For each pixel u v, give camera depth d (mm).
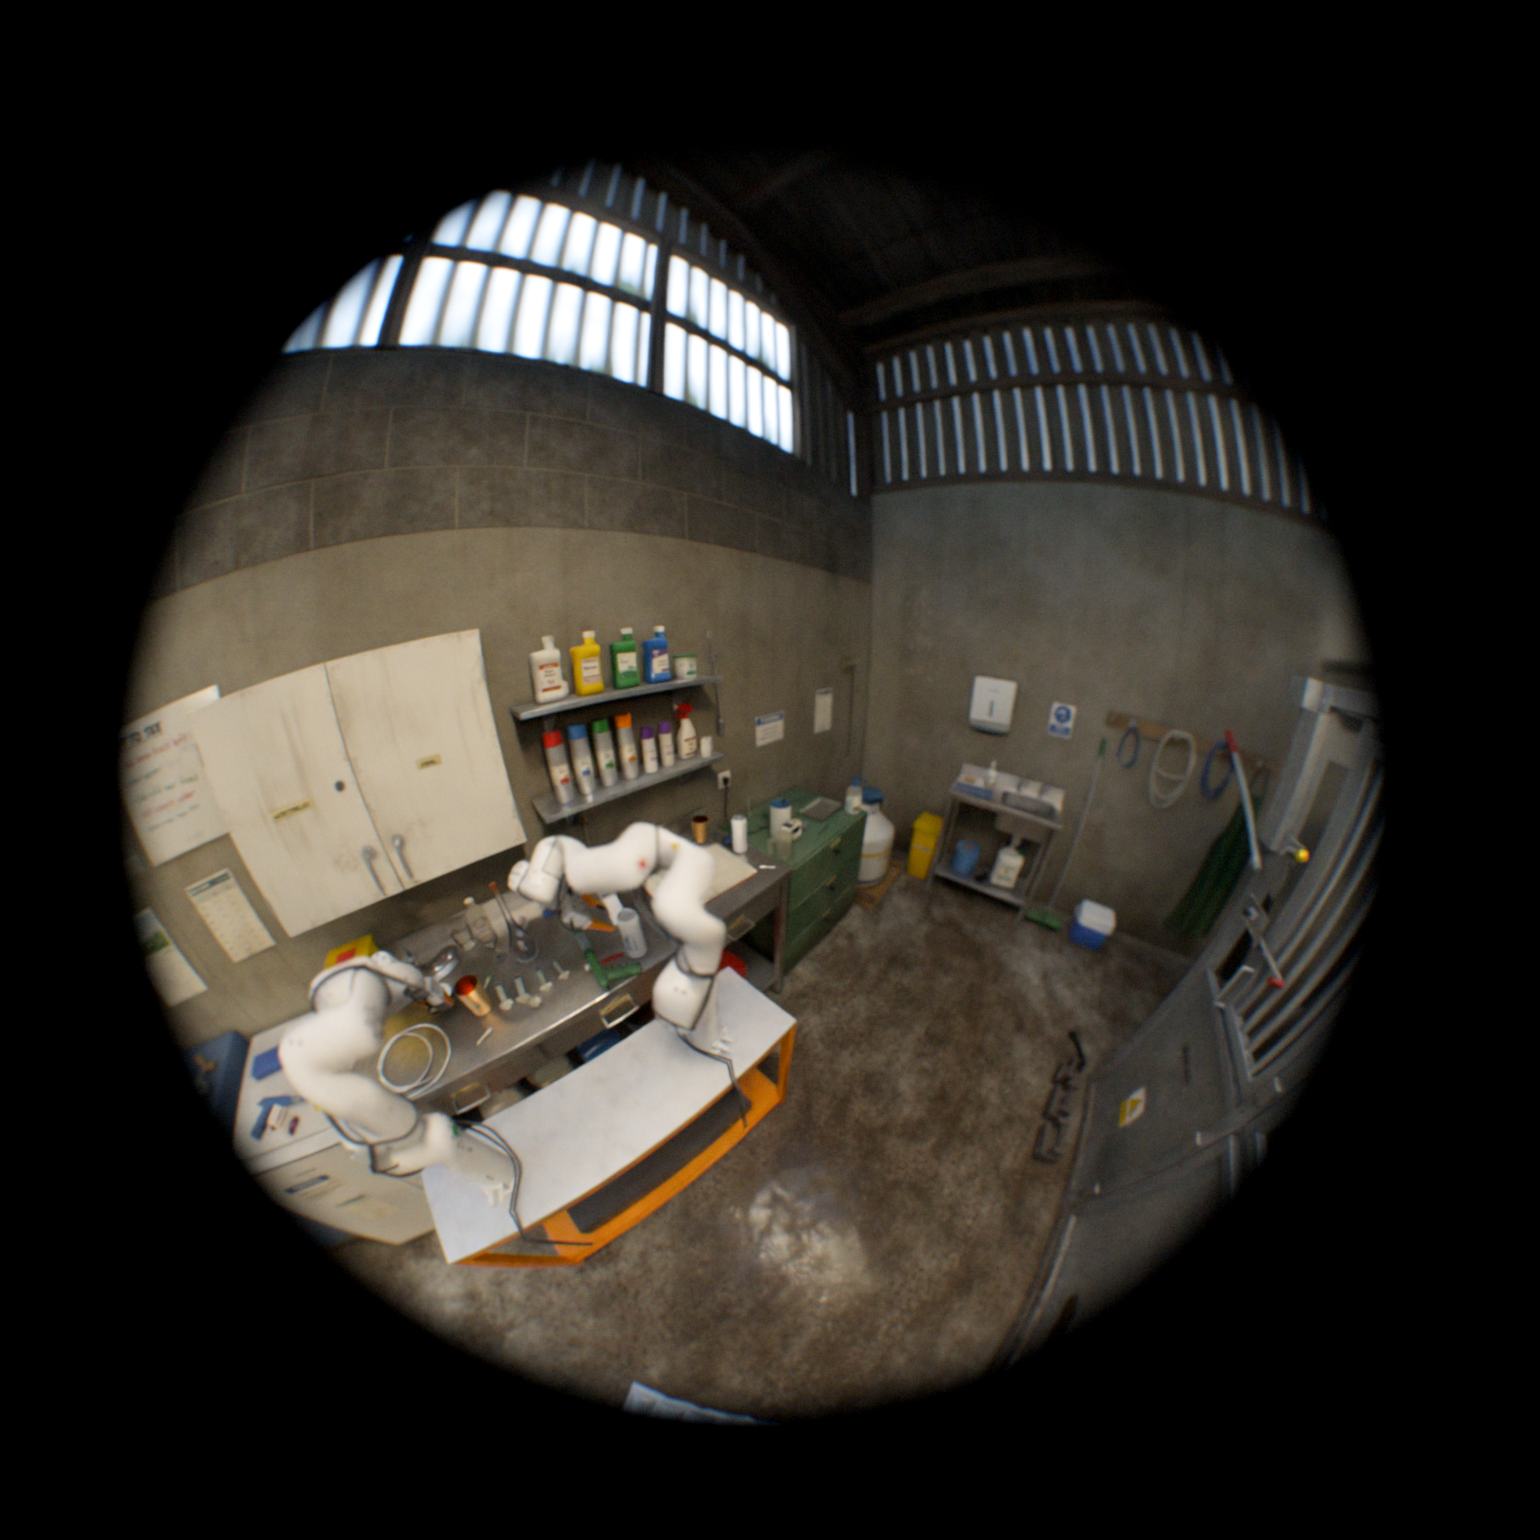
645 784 1255
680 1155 820
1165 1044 572
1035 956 1726
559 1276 410
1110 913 1605
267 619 347
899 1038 1428
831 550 1994
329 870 490
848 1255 561
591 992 848
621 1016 930
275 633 377
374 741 551
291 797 401
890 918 2244
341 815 508
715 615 1512
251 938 370
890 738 2789
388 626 635
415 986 379
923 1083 1184
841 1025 1542
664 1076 707
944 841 2679
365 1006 261
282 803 383
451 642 640
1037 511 1446
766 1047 795
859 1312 353
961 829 2543
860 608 2425
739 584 1557
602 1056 740
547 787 1162
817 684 2248
